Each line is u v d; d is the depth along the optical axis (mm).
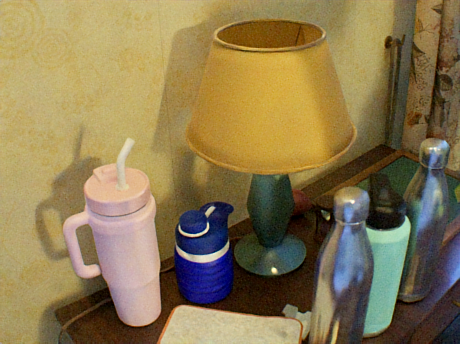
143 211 696
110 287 744
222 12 913
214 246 780
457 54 1212
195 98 925
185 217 786
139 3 802
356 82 1234
